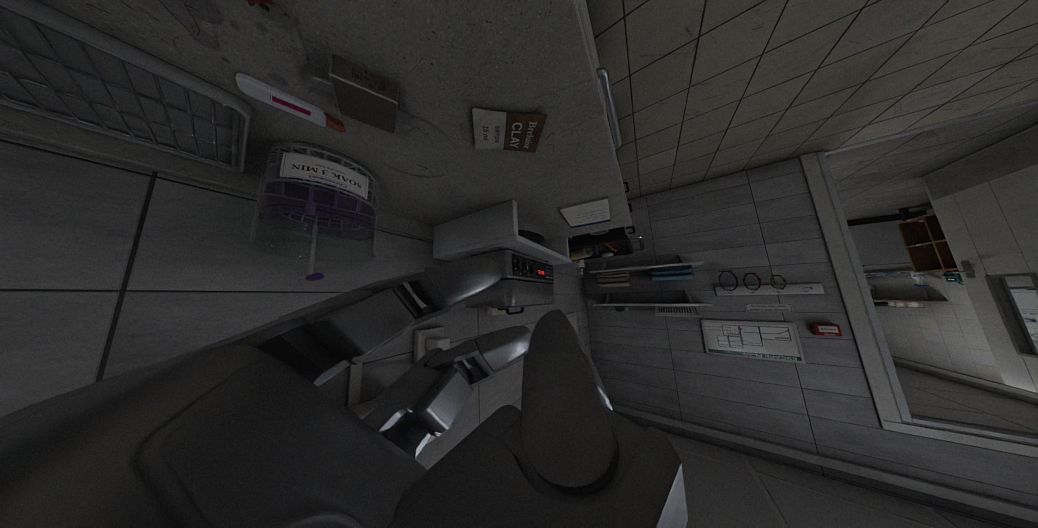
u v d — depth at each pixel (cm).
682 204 162.0
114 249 23.7
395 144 27.3
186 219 27.8
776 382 125.8
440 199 42.7
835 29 67.3
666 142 115.7
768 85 85.1
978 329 201.2
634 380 167.1
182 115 22.1
